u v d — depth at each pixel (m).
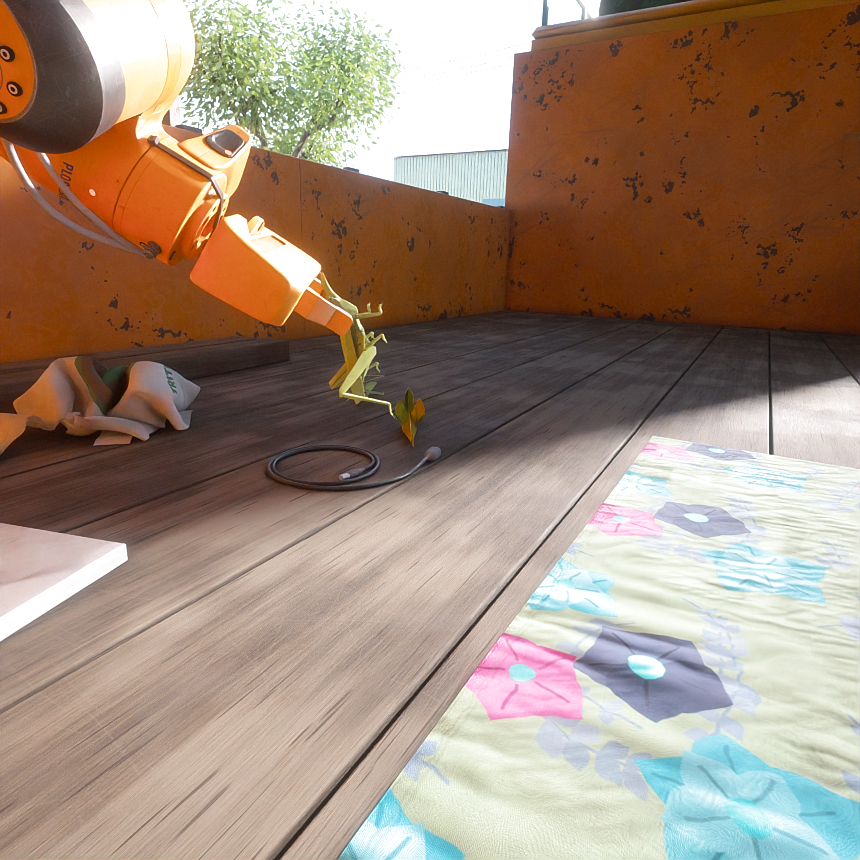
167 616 0.401
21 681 0.331
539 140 2.893
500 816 0.259
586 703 0.327
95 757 0.283
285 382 1.152
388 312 2.202
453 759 0.288
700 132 2.550
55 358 1.049
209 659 0.355
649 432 0.881
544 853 0.243
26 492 0.590
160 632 0.379
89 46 0.312
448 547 0.504
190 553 0.479
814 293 2.482
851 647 0.385
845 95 2.284
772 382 1.323
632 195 2.743
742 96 2.447
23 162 0.423
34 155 0.415
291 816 0.257
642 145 2.673
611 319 2.829
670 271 2.738
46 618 0.389
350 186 1.888
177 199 0.432
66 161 0.416
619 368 1.442
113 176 0.422
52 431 0.791
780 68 2.363
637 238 2.775
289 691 0.331
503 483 0.657
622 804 0.266
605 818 0.259
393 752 0.292
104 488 0.606
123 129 0.421
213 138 0.470
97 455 0.704
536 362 1.489
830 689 0.345
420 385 1.165
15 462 0.672
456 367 1.381
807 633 0.399
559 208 2.921
